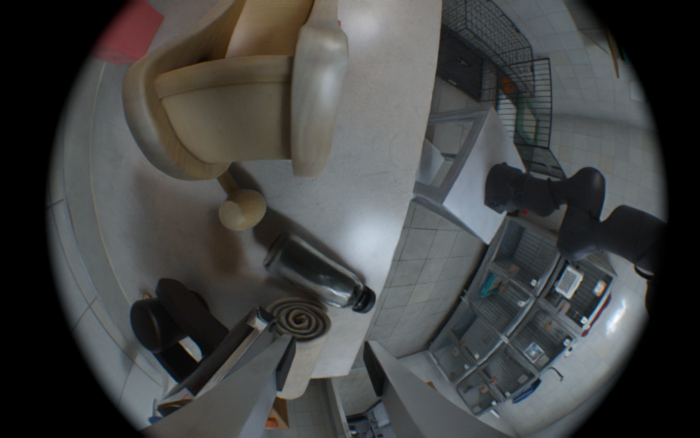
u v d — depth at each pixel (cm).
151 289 17.6
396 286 160.2
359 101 19.3
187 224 17.7
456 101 115.5
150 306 9.7
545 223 149.9
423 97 21.0
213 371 6.7
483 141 45.9
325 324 23.0
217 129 5.4
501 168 47.8
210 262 20.2
